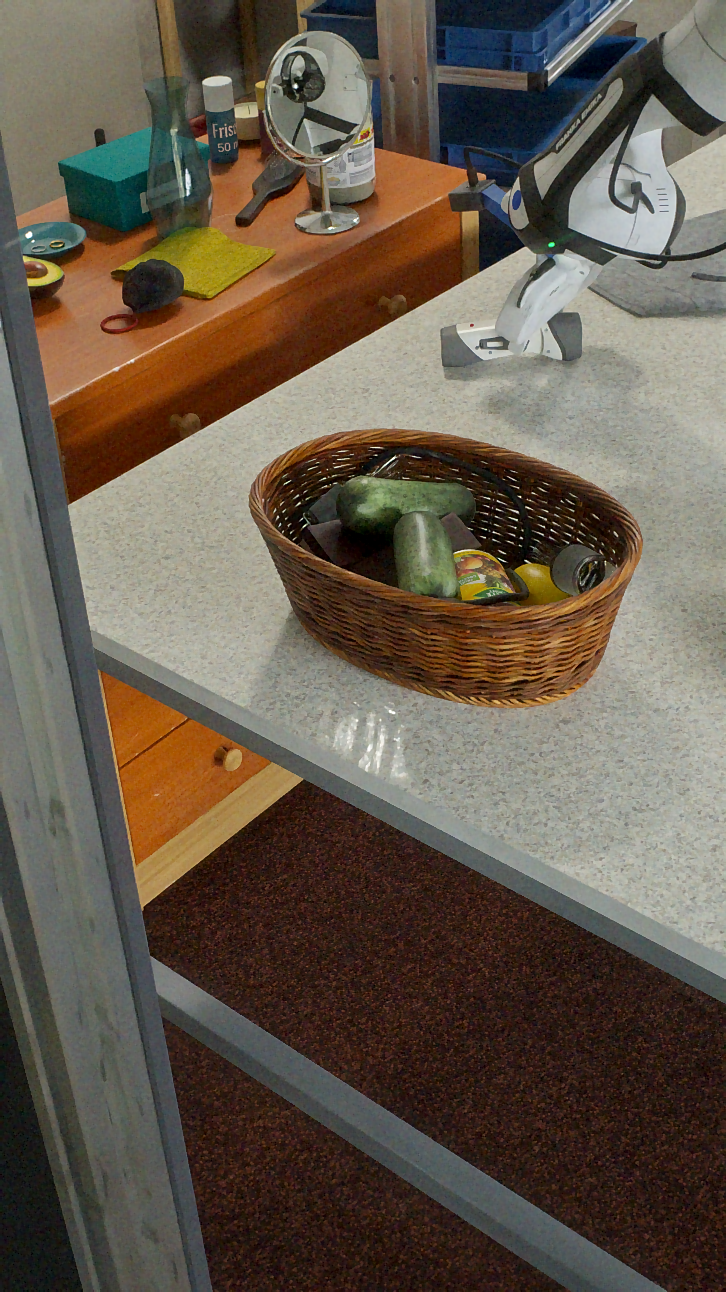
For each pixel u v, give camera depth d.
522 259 2.303
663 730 1.497
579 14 2.731
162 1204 0.411
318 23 2.707
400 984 2.280
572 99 3.047
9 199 0.271
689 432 1.909
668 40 1.623
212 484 1.874
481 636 1.464
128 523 1.819
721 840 1.382
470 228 2.448
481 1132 2.081
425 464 1.687
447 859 2.467
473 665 1.493
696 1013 2.212
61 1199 0.410
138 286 2.073
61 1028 0.358
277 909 2.405
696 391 1.984
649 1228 1.960
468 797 1.441
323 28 2.700
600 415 1.950
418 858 2.472
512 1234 1.719
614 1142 2.058
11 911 0.351
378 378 2.051
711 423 1.922
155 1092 0.393
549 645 1.470
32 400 0.290
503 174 2.724
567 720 1.515
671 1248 1.937
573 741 1.492
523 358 2.073
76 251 2.275
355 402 2.006
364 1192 2.021
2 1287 0.557
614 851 1.379
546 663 1.489
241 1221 1.998
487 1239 1.960
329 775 1.535
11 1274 0.543
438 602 1.445
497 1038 2.197
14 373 0.286
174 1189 0.414
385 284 2.347
